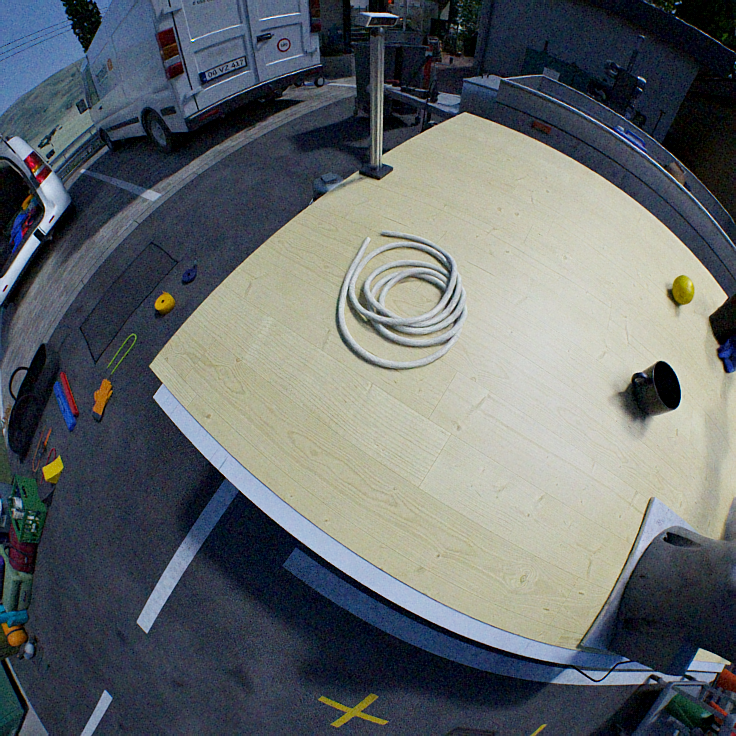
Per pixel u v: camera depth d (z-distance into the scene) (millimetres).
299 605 853
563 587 283
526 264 485
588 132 780
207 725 438
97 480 962
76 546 784
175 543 905
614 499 328
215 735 404
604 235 547
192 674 622
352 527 323
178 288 1385
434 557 310
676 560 205
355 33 4492
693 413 375
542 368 406
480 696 655
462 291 434
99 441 1040
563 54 1900
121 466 1007
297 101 2563
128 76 983
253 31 1196
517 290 460
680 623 117
